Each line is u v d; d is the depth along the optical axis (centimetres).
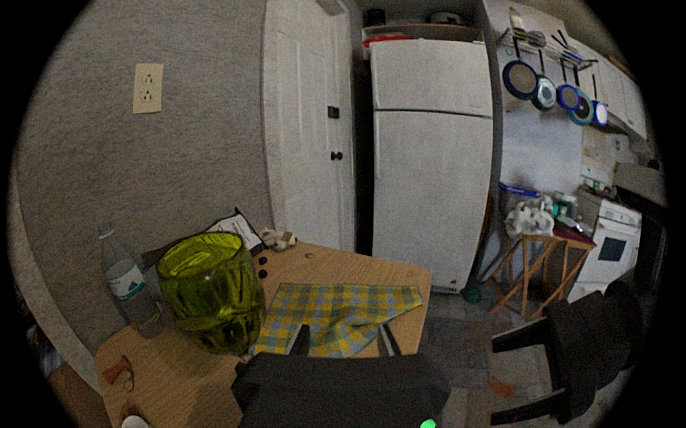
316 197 116.6
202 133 38.1
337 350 23.6
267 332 27.1
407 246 127.1
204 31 27.2
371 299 33.8
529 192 88.3
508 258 117.5
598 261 57.3
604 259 53.9
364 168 164.5
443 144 97.2
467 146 91.7
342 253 49.9
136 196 25.8
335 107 116.3
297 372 8.0
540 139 85.3
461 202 103.8
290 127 84.1
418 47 80.1
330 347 23.6
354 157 133.9
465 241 109.8
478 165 92.5
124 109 18.8
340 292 36.0
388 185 118.7
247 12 35.0
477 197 98.6
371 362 8.8
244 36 38.6
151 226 29.7
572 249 83.0
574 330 6.2
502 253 125.4
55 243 8.9
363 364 8.7
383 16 114.4
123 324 21.3
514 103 86.3
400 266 43.2
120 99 17.1
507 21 57.5
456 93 83.1
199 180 40.1
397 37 91.6
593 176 75.5
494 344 13.0
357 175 149.0
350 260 46.7
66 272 10.8
